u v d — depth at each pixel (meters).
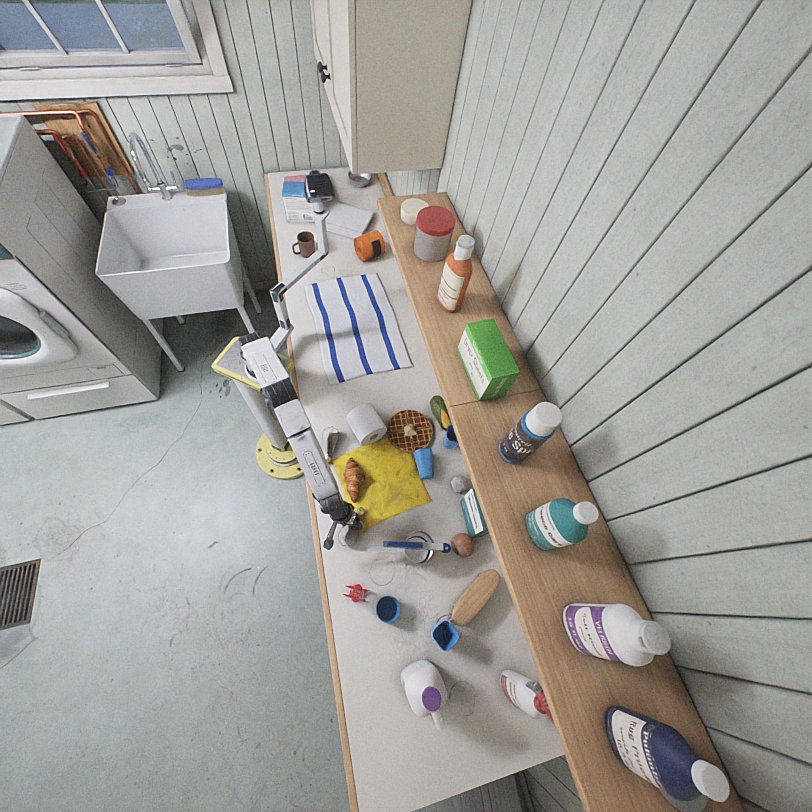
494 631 1.151
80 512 2.067
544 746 1.030
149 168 2.002
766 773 0.561
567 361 0.843
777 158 0.422
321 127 2.023
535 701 0.910
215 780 1.601
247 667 1.791
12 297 1.503
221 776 1.608
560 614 0.718
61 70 1.602
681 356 0.576
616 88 0.603
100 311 1.911
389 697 1.057
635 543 0.738
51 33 1.467
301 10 1.614
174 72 1.692
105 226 1.901
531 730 1.044
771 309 0.452
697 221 0.518
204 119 1.870
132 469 2.196
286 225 1.956
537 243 0.874
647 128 0.565
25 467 2.161
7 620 1.816
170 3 1.435
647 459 0.673
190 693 1.732
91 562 1.956
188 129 1.891
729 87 0.455
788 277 0.431
